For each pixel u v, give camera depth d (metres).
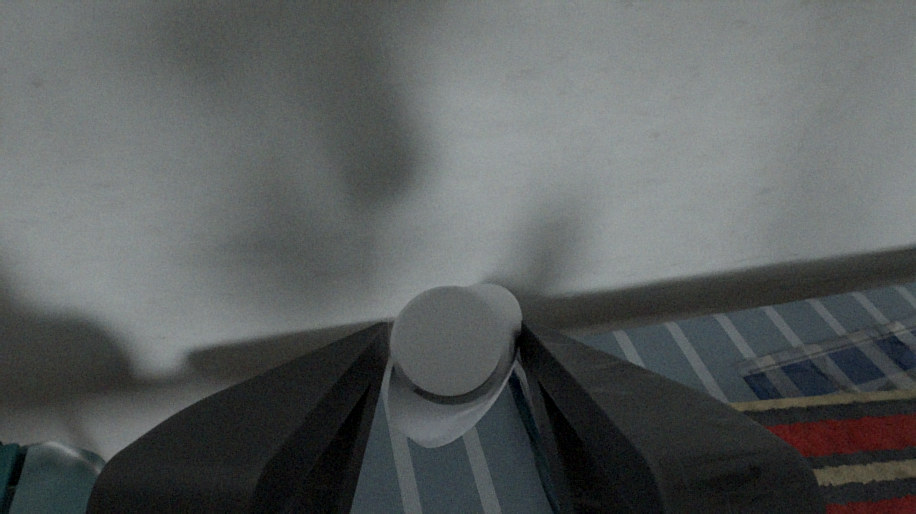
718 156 0.414
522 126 0.353
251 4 0.268
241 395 0.093
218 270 0.372
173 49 0.273
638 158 0.396
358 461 0.120
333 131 0.324
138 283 0.363
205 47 0.276
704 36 0.341
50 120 0.281
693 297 0.533
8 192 0.301
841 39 0.368
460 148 0.353
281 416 0.085
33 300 0.352
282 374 0.103
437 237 0.400
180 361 0.422
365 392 0.126
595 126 0.367
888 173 0.477
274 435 0.079
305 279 0.396
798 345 0.451
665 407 0.087
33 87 0.269
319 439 0.093
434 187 0.369
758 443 0.074
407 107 0.325
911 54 0.392
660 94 0.362
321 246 0.379
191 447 0.075
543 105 0.346
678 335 0.449
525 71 0.327
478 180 0.374
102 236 0.333
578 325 0.518
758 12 0.339
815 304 0.485
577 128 0.365
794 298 0.581
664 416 0.084
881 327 0.471
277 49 0.285
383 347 0.140
